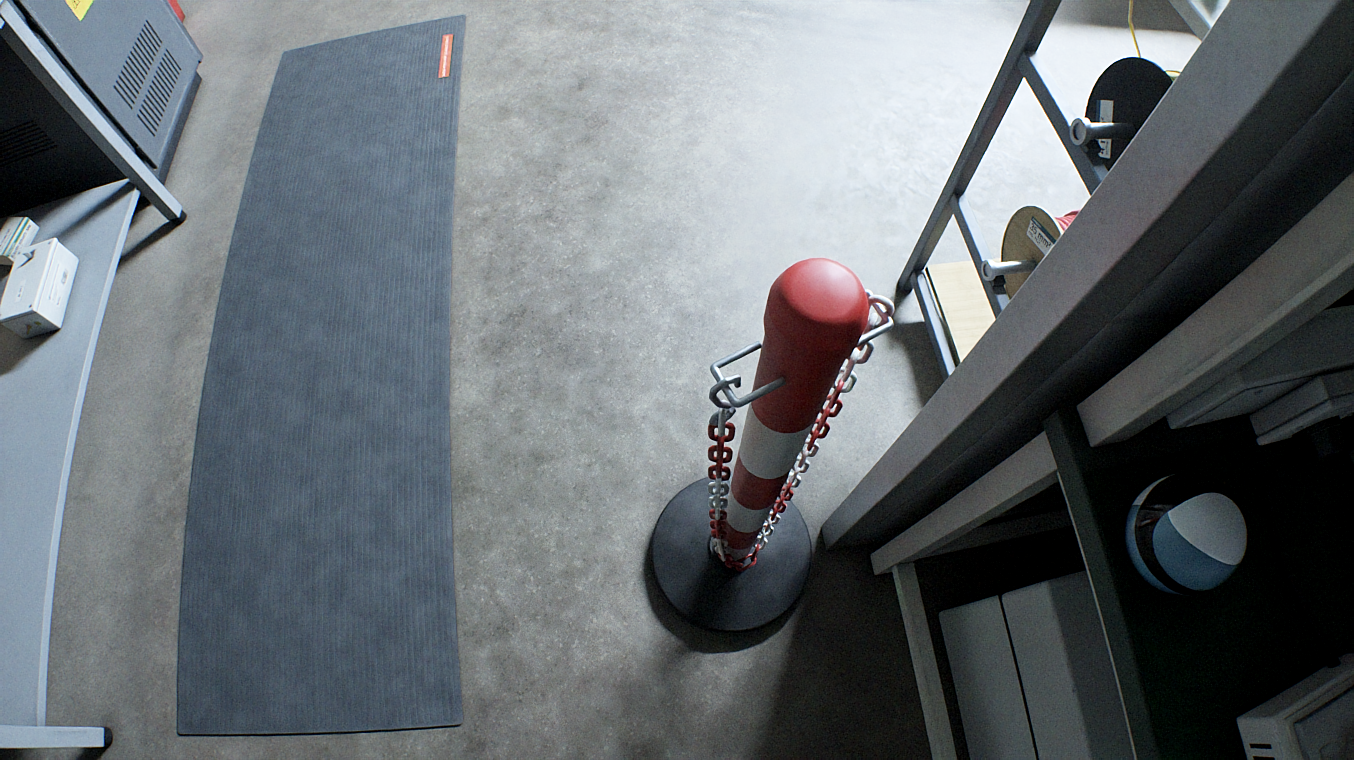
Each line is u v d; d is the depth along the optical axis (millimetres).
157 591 1180
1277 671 445
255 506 1258
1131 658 461
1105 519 503
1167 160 313
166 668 1117
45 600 990
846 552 1243
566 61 1790
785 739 1105
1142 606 473
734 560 1140
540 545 1245
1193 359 399
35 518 1054
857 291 403
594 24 1860
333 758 1071
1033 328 477
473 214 1563
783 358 439
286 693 1111
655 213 1563
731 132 1674
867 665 1157
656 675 1151
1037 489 667
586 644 1172
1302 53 216
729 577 1161
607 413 1356
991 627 949
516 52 1810
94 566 1193
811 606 1202
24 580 1001
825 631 1183
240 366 1390
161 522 1241
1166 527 428
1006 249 1157
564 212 1564
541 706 1125
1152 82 715
